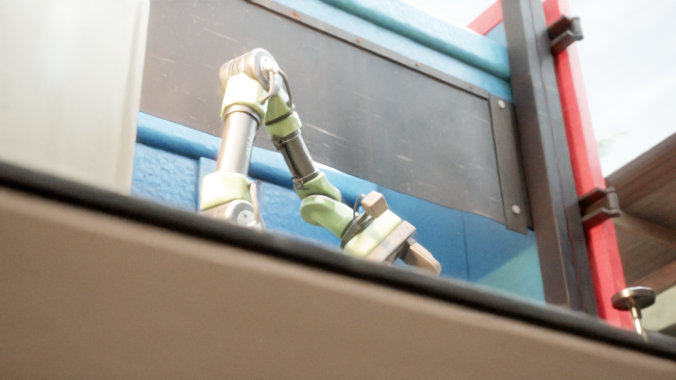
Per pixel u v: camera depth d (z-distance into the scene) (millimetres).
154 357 366
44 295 308
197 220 282
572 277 2117
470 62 2434
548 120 2346
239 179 1050
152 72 1767
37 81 625
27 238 270
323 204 1226
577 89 2464
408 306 324
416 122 2161
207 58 1867
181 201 2490
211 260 286
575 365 385
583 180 2340
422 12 2373
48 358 364
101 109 645
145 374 384
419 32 2335
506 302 346
